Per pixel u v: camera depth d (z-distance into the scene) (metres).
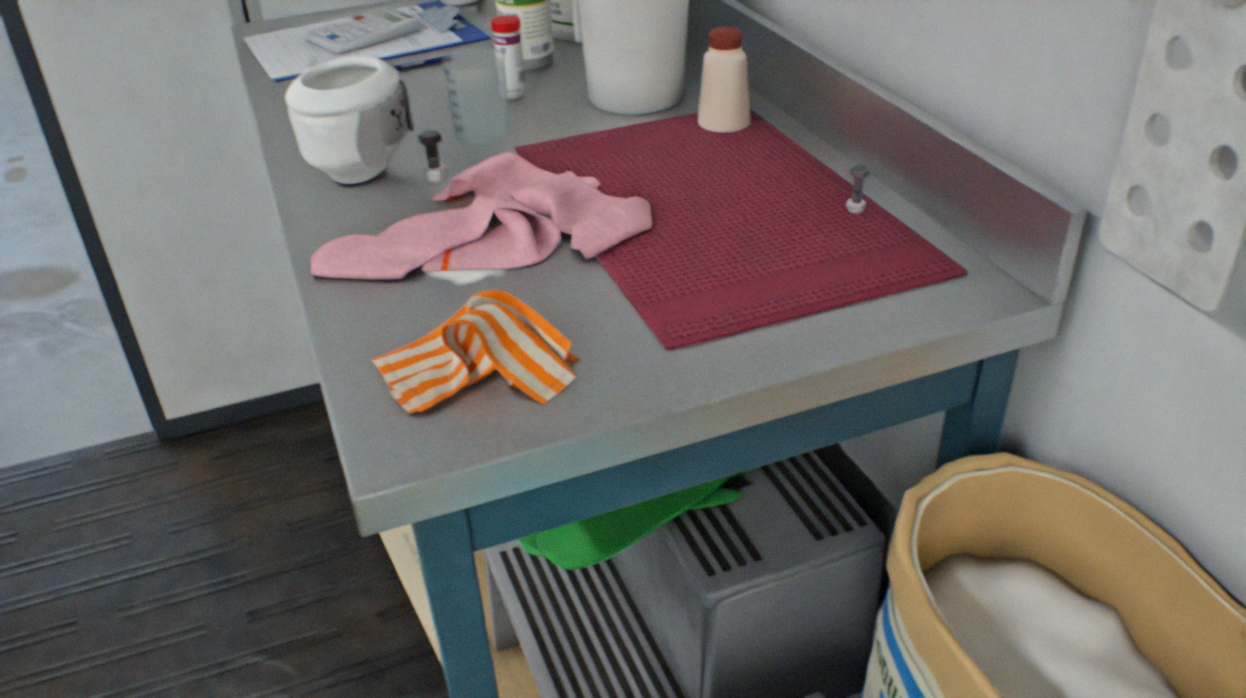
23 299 2.669
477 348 0.845
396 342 0.885
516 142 1.217
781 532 1.124
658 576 1.205
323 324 0.912
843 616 1.154
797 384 0.829
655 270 0.961
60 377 2.374
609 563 1.381
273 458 2.113
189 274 2.009
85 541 1.932
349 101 1.056
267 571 1.857
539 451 0.766
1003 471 0.919
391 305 0.933
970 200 0.964
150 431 2.199
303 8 1.827
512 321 0.839
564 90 1.347
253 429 2.193
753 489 1.181
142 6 1.728
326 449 2.131
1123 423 0.884
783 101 1.256
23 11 1.664
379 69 1.103
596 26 1.219
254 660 1.694
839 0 1.137
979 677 0.733
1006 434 1.045
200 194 1.935
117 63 1.760
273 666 1.683
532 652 1.267
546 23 1.390
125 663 1.695
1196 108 0.663
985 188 0.940
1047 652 0.879
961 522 0.951
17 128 3.649
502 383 0.832
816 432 0.890
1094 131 0.835
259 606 1.790
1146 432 0.860
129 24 1.735
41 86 1.735
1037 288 0.906
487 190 1.102
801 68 1.196
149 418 2.191
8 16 1.660
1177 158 0.687
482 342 0.815
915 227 1.017
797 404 0.841
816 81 1.172
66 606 1.800
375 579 1.834
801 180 1.103
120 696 1.641
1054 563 0.961
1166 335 0.815
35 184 3.251
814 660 1.180
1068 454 0.962
